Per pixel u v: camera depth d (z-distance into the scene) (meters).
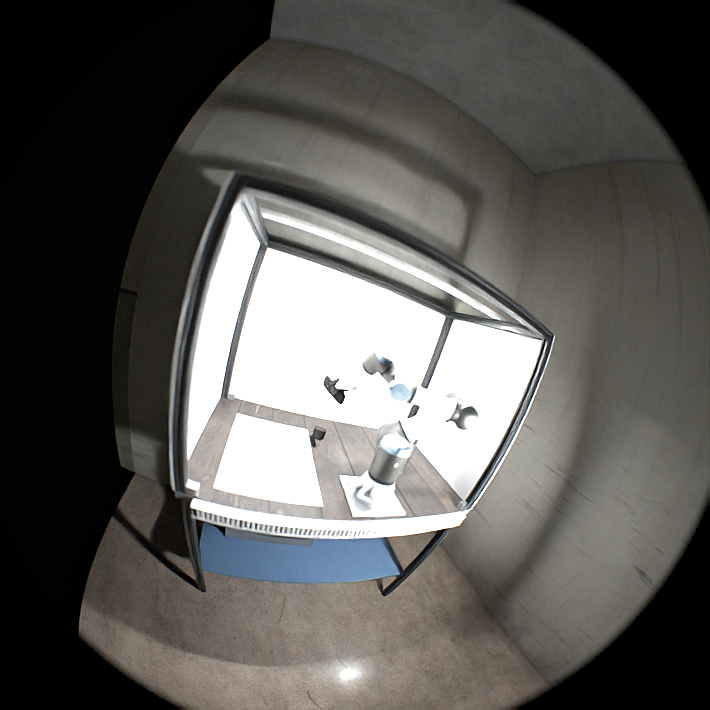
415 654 0.453
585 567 0.386
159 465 1.004
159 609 0.341
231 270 0.574
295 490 0.608
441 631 0.588
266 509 0.501
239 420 0.844
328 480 0.703
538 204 1.172
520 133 0.842
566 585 0.411
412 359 1.168
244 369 0.979
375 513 0.599
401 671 0.353
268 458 0.703
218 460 0.595
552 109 0.473
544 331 0.588
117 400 0.860
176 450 0.398
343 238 0.607
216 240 0.333
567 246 0.969
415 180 0.997
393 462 0.610
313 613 0.658
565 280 0.991
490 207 1.143
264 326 0.958
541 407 1.031
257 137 0.753
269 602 0.651
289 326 0.985
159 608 0.346
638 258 0.495
